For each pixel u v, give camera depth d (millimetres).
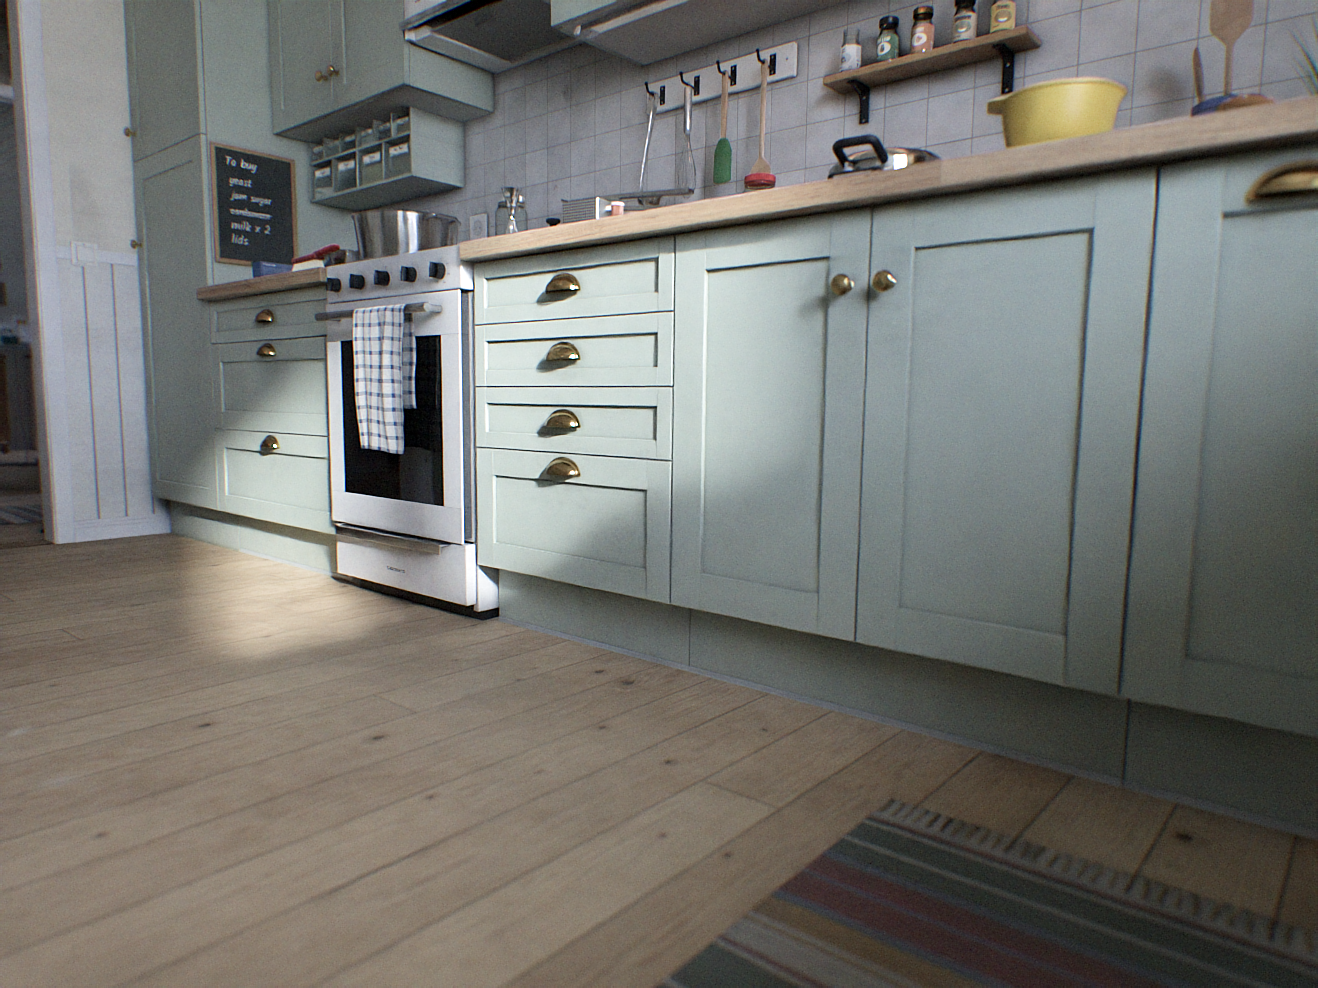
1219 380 1104
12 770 1286
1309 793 1125
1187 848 1097
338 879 1006
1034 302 1240
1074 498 1226
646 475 1730
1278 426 1068
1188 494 1129
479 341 2031
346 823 1138
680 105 2292
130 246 3304
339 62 2743
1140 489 1165
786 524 1538
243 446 2856
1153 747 1239
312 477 2597
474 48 2581
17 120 3083
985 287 1282
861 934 903
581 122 2544
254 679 1706
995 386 1284
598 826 1137
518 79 2701
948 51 1760
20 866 1026
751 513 1584
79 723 1470
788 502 1531
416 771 1297
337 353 2376
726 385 1597
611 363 1778
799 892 979
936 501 1357
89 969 845
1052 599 1257
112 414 3305
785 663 1631
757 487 1571
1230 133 1036
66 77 3106
